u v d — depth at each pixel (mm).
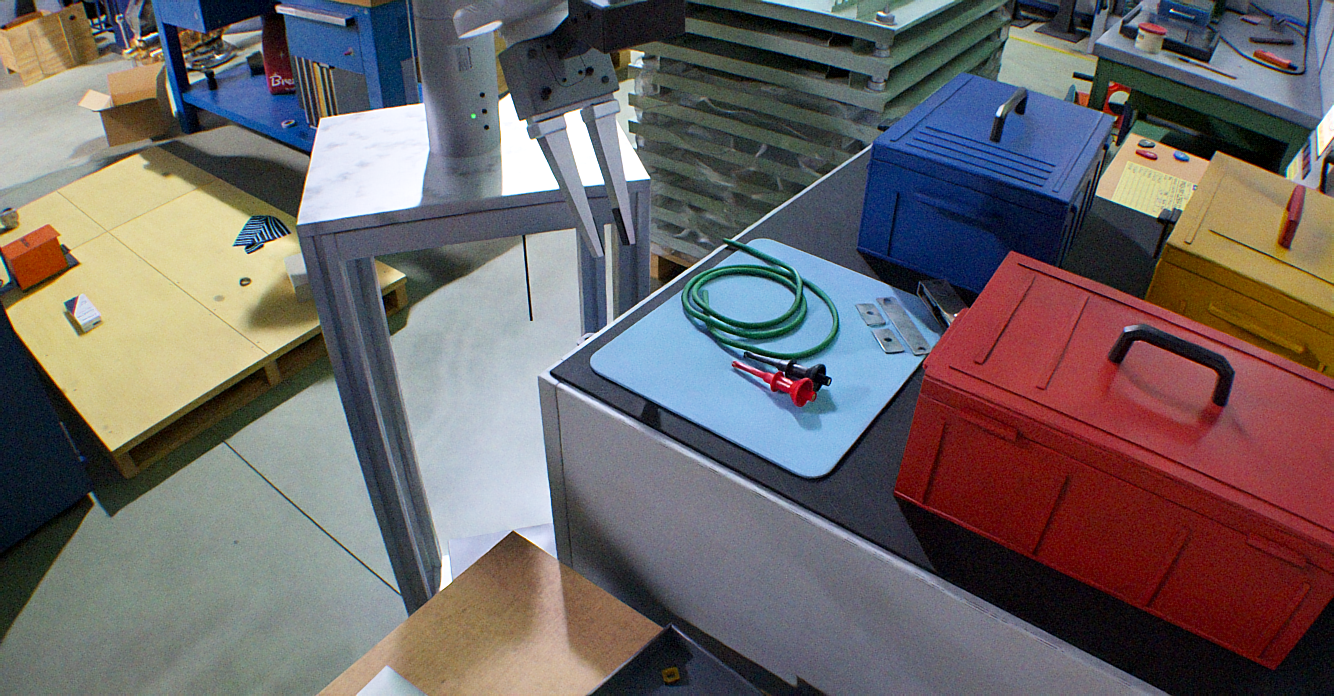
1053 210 738
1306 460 480
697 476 653
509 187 940
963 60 2529
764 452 643
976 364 549
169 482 2026
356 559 1880
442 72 936
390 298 2610
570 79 642
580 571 852
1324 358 610
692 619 766
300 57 3058
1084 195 851
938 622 570
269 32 3407
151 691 1558
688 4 2180
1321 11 2873
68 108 4313
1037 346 567
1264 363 561
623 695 645
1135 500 493
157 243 2733
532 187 940
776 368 722
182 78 3751
